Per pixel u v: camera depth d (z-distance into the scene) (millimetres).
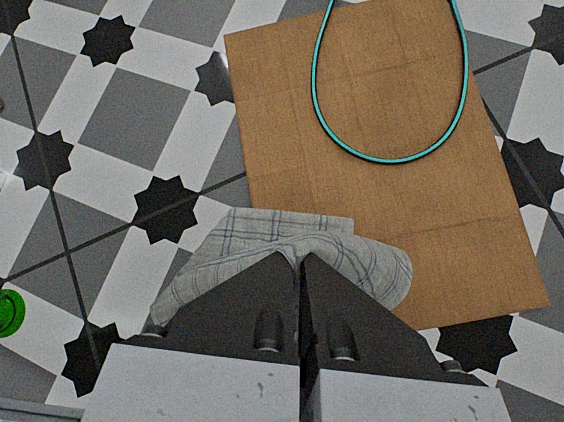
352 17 371
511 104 336
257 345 99
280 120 357
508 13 356
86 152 379
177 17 401
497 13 357
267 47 376
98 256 353
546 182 318
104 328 338
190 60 387
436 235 317
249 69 373
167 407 79
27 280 357
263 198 342
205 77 381
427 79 348
